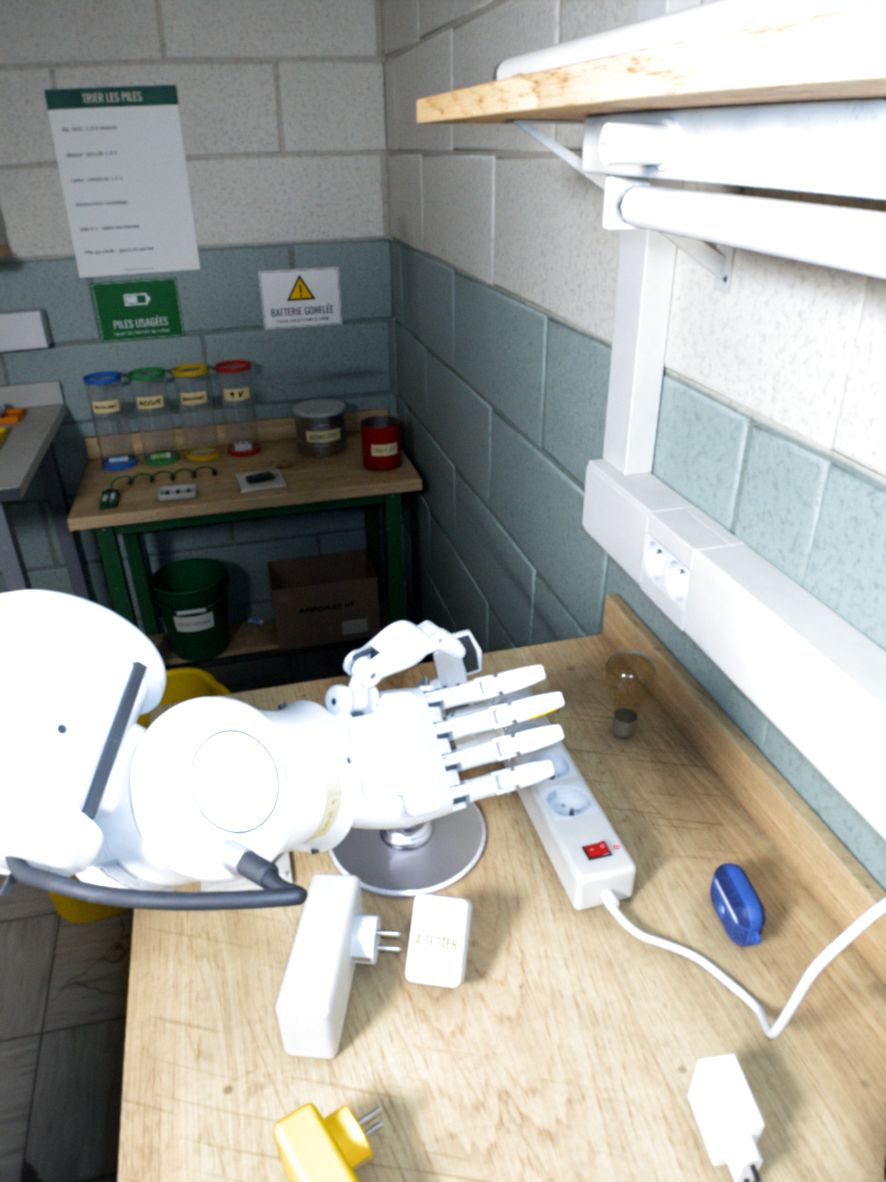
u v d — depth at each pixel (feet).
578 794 2.490
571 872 2.215
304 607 7.440
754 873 2.344
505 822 2.544
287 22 5.918
